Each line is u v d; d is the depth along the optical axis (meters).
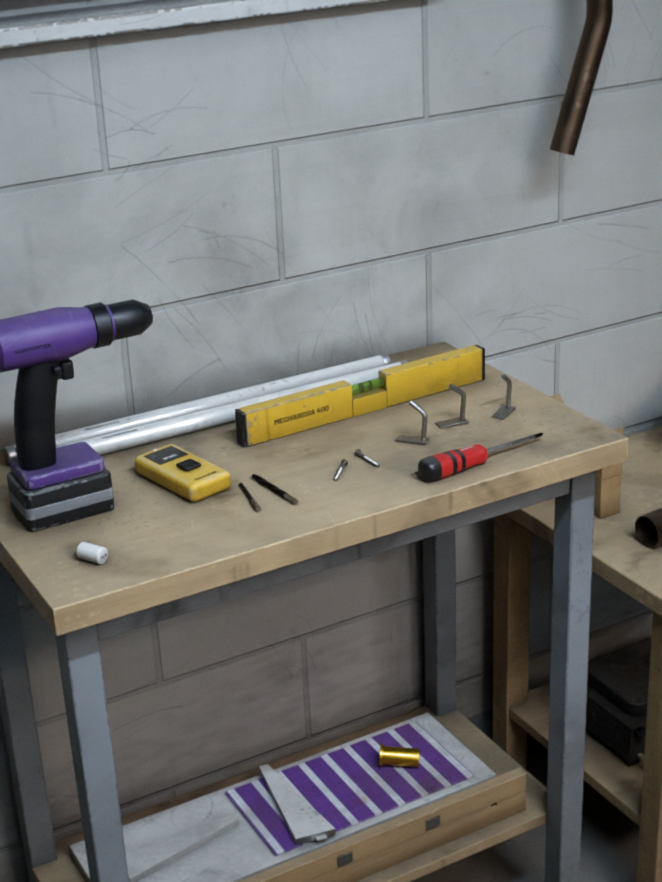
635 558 2.137
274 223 2.066
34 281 1.919
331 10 1.996
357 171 2.104
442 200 2.195
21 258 1.899
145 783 2.298
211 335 2.079
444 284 2.250
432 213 2.194
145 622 1.703
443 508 1.810
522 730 2.564
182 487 1.804
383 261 2.180
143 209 1.960
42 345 1.680
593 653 2.712
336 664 2.409
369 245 2.158
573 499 1.973
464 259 2.253
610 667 2.440
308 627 2.352
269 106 2.000
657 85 2.323
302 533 1.720
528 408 2.029
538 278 2.338
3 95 1.814
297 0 1.934
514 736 2.559
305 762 2.342
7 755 2.152
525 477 1.860
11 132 1.835
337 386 2.000
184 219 1.995
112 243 1.955
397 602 2.428
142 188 1.949
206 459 1.920
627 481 2.369
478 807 2.188
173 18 1.858
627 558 2.138
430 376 2.074
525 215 2.282
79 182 1.902
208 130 1.967
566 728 2.127
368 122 2.085
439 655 2.430
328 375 2.122
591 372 2.466
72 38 1.803
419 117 2.124
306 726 2.423
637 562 2.126
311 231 2.101
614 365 2.486
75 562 1.678
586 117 2.275
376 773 2.309
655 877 2.244
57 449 1.797
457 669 2.551
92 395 2.018
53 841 2.170
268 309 2.110
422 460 1.826
